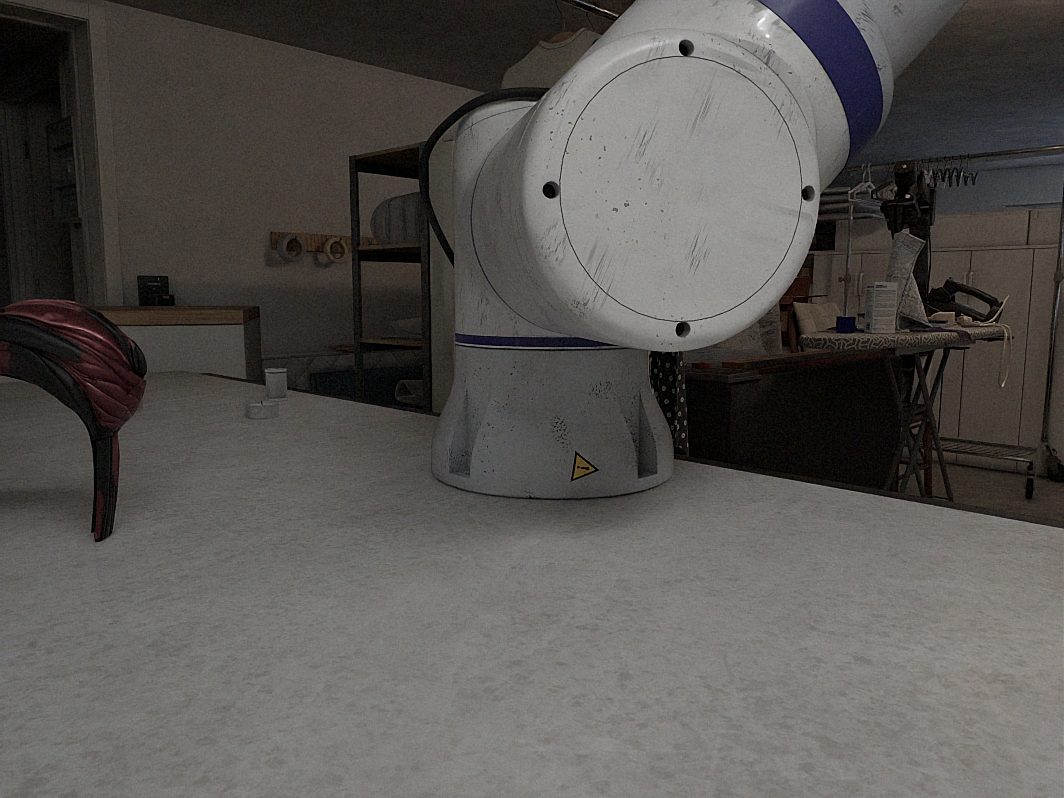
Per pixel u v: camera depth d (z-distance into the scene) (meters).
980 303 4.417
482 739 0.267
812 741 0.266
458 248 0.616
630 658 0.326
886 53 0.422
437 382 2.304
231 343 2.204
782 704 0.290
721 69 0.385
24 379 0.449
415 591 0.399
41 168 4.275
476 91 4.333
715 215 0.394
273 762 0.254
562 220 0.378
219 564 0.438
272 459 0.711
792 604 0.383
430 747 0.262
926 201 2.731
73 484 0.618
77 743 0.265
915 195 2.525
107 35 3.008
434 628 0.355
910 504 0.563
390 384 3.844
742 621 0.363
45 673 0.313
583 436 0.574
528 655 0.329
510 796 0.237
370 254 2.598
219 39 3.311
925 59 3.738
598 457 0.573
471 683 0.305
